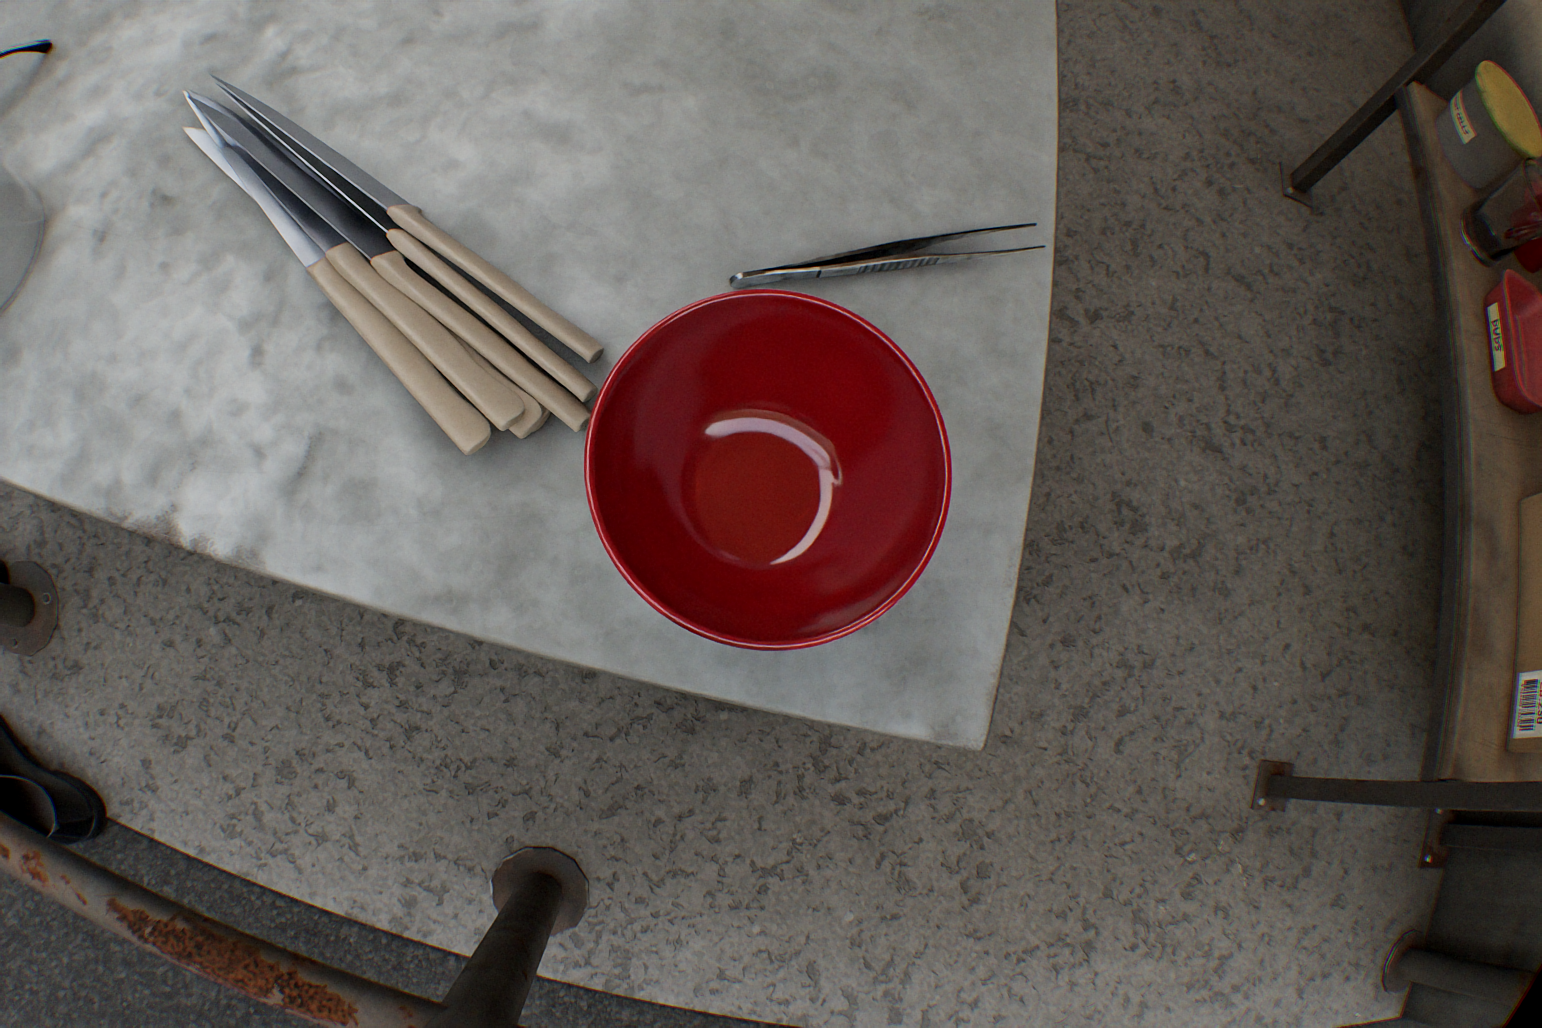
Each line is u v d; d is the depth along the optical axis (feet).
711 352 1.151
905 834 2.812
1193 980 2.610
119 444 1.250
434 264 1.240
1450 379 2.183
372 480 1.234
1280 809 2.752
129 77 1.420
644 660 1.174
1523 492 2.002
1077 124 3.473
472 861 2.806
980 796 2.836
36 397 1.270
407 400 1.261
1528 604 1.848
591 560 1.206
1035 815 2.812
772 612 1.080
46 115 1.409
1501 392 2.043
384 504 1.226
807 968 2.703
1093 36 3.604
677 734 2.908
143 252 1.327
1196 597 2.984
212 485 1.234
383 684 2.950
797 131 1.362
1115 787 2.824
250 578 3.036
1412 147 2.435
